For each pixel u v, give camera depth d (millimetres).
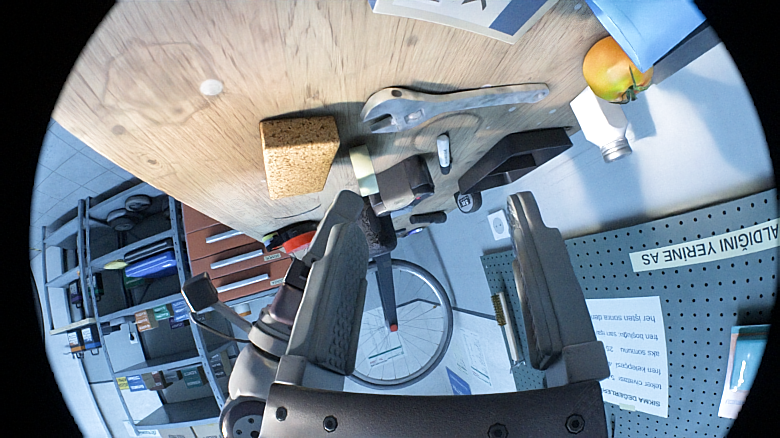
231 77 120
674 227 274
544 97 243
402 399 58
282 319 174
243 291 1204
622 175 360
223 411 157
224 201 280
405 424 54
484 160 424
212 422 1036
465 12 88
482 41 155
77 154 652
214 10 74
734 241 177
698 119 201
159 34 67
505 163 463
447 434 50
